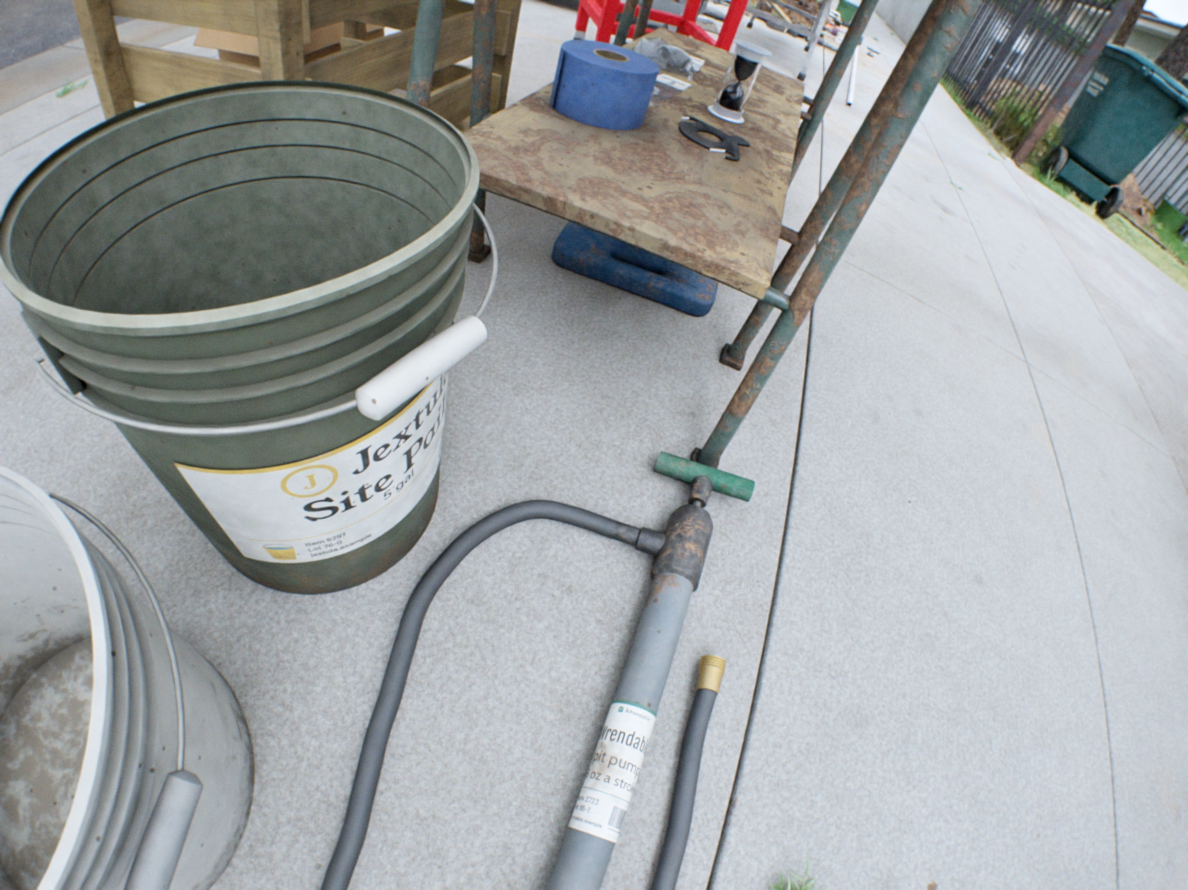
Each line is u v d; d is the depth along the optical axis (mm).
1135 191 3709
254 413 271
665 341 833
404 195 419
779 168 686
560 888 374
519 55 1512
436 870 392
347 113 377
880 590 663
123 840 197
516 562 574
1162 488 1042
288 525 375
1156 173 4857
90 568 218
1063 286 1623
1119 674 677
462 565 557
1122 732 615
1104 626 727
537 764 464
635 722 462
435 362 288
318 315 244
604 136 608
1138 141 2449
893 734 552
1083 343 1370
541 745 474
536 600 555
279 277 487
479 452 641
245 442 287
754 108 838
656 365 797
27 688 362
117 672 213
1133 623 750
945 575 704
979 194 1962
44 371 228
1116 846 512
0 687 337
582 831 403
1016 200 2163
